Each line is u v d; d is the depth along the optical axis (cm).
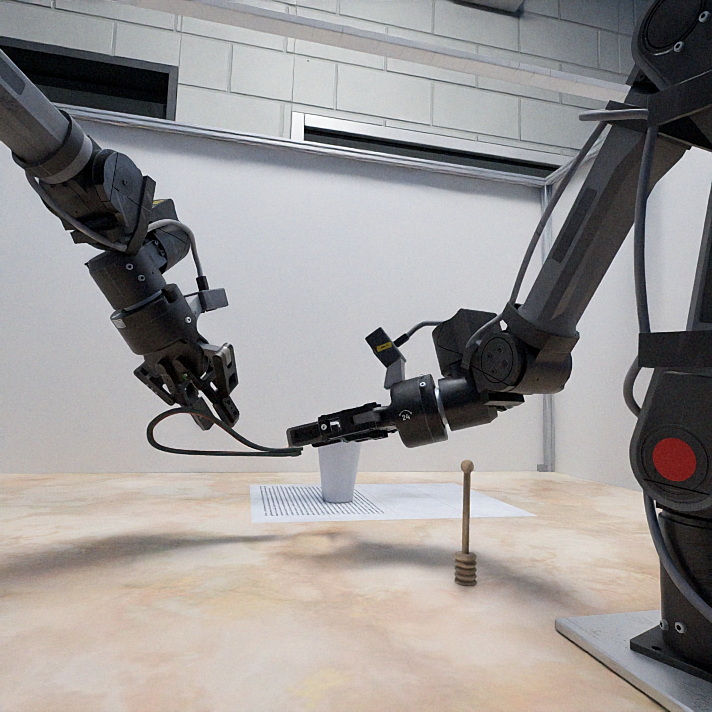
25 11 169.8
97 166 42.7
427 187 125.6
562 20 222.3
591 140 39.1
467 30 209.8
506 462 123.8
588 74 222.2
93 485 87.5
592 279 41.6
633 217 39.4
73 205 44.2
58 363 101.8
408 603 39.6
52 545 52.1
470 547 55.9
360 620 36.3
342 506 75.8
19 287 101.4
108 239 45.5
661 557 30.5
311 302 115.7
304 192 117.7
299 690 27.3
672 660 29.3
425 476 110.6
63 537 55.1
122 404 104.0
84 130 107.2
